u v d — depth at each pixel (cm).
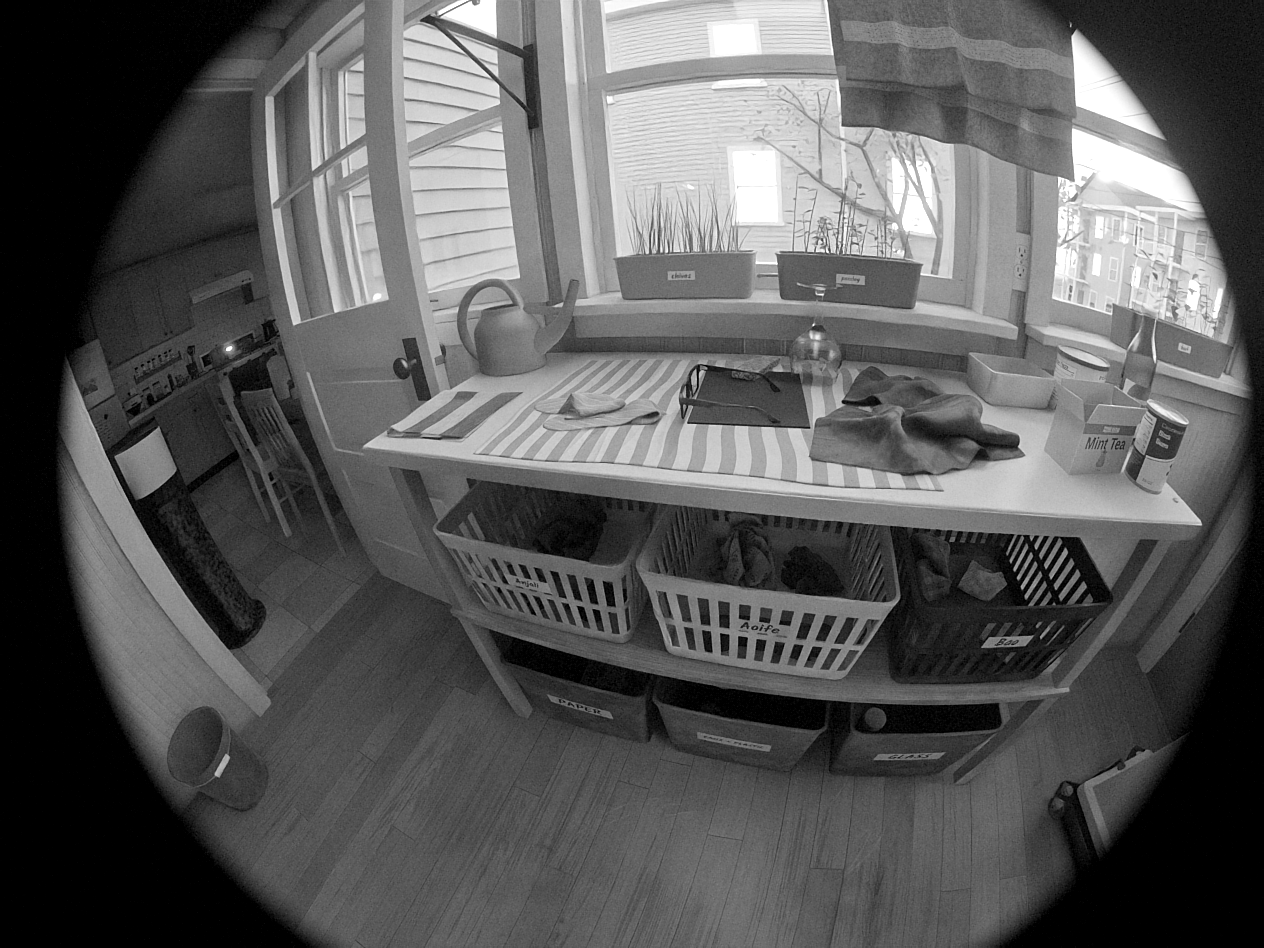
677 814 82.2
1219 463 48.7
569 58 63.1
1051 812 53.0
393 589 154.8
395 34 50.9
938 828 64.2
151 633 59.4
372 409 107.5
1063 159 28.3
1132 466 35.4
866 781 81.8
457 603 82.8
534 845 74.5
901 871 57.6
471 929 51.5
